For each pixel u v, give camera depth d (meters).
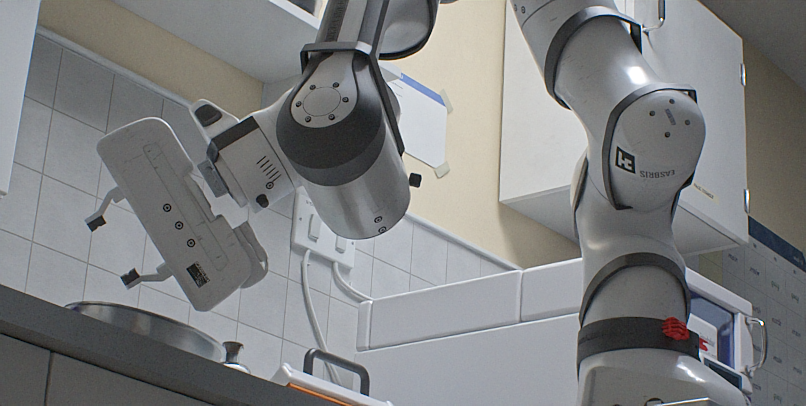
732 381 2.434
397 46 1.604
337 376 2.519
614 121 1.605
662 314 1.589
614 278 1.605
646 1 2.965
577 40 1.689
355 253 2.628
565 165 2.902
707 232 3.065
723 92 3.155
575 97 1.676
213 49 2.437
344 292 2.587
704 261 3.625
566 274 2.265
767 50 4.104
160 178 1.524
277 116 1.529
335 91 1.413
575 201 1.719
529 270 2.313
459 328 2.363
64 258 2.136
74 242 2.156
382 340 2.456
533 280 2.300
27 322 1.308
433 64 2.923
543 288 2.284
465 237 2.898
